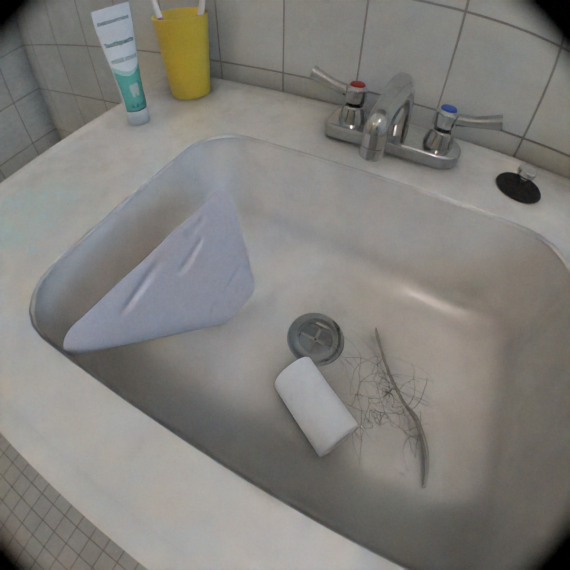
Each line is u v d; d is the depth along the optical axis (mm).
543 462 205
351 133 361
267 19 398
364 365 350
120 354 347
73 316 292
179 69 409
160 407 315
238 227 317
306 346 369
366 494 275
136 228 335
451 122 316
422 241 358
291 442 302
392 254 388
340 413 277
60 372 205
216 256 309
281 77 447
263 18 399
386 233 374
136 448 179
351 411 321
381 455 295
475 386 329
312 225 419
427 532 254
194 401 324
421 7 313
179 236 260
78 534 801
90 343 234
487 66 321
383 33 350
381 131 250
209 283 319
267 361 352
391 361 352
